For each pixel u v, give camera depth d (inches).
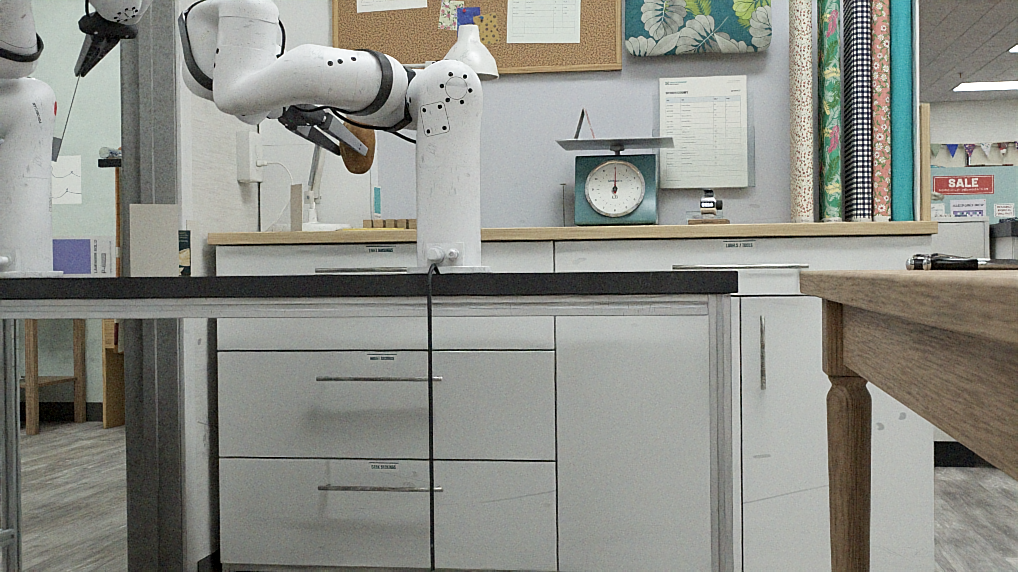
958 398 36.33
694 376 109.61
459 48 110.58
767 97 122.89
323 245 114.51
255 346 115.61
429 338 67.99
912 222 106.16
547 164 126.23
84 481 183.33
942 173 441.67
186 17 75.41
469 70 72.01
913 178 111.53
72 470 193.74
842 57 121.77
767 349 108.64
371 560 114.20
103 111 256.77
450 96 71.39
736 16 121.21
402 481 113.67
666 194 124.48
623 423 110.59
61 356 258.82
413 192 128.34
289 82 69.42
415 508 113.52
